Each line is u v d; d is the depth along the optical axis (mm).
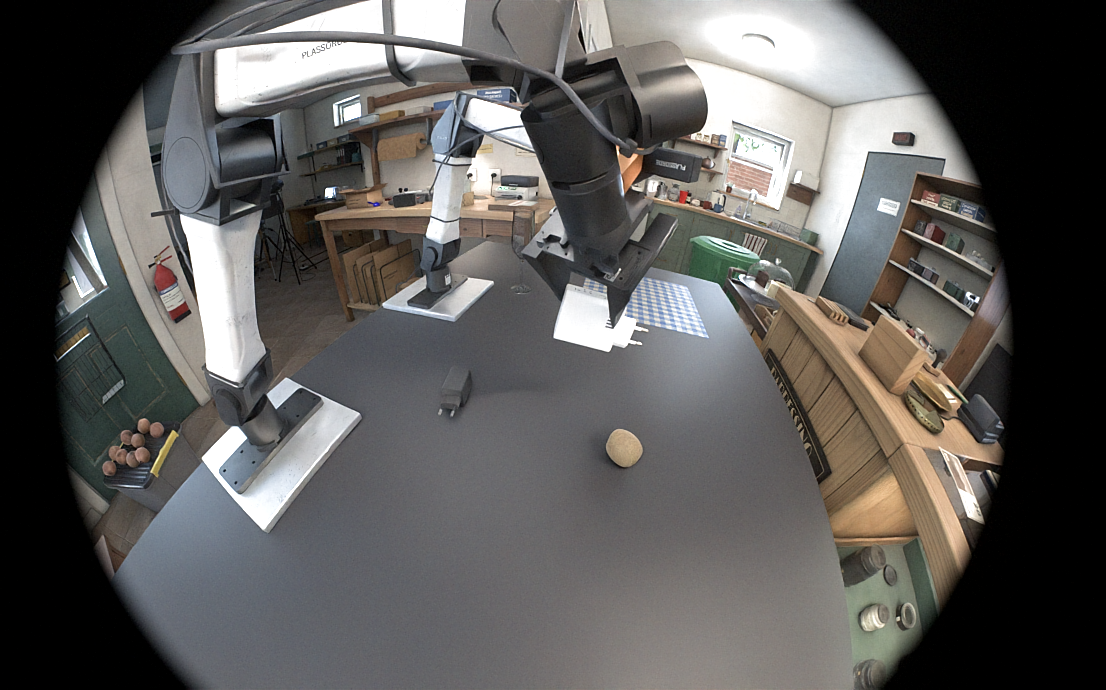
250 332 227
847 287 1725
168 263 837
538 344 578
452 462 357
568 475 352
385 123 1404
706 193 2685
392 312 659
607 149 156
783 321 605
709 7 924
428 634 193
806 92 1495
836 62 799
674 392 483
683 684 150
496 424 413
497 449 378
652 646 187
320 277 2863
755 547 257
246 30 58
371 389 450
